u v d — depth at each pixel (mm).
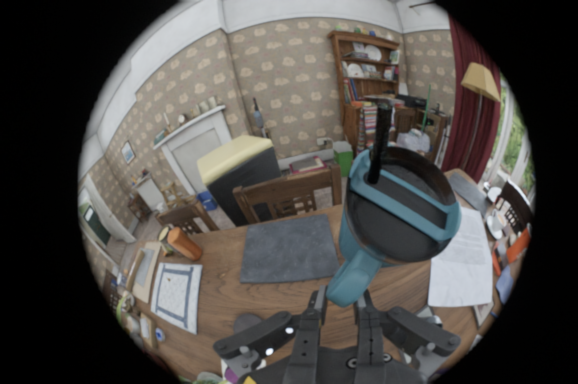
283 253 380
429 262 262
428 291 204
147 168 1478
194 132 1250
